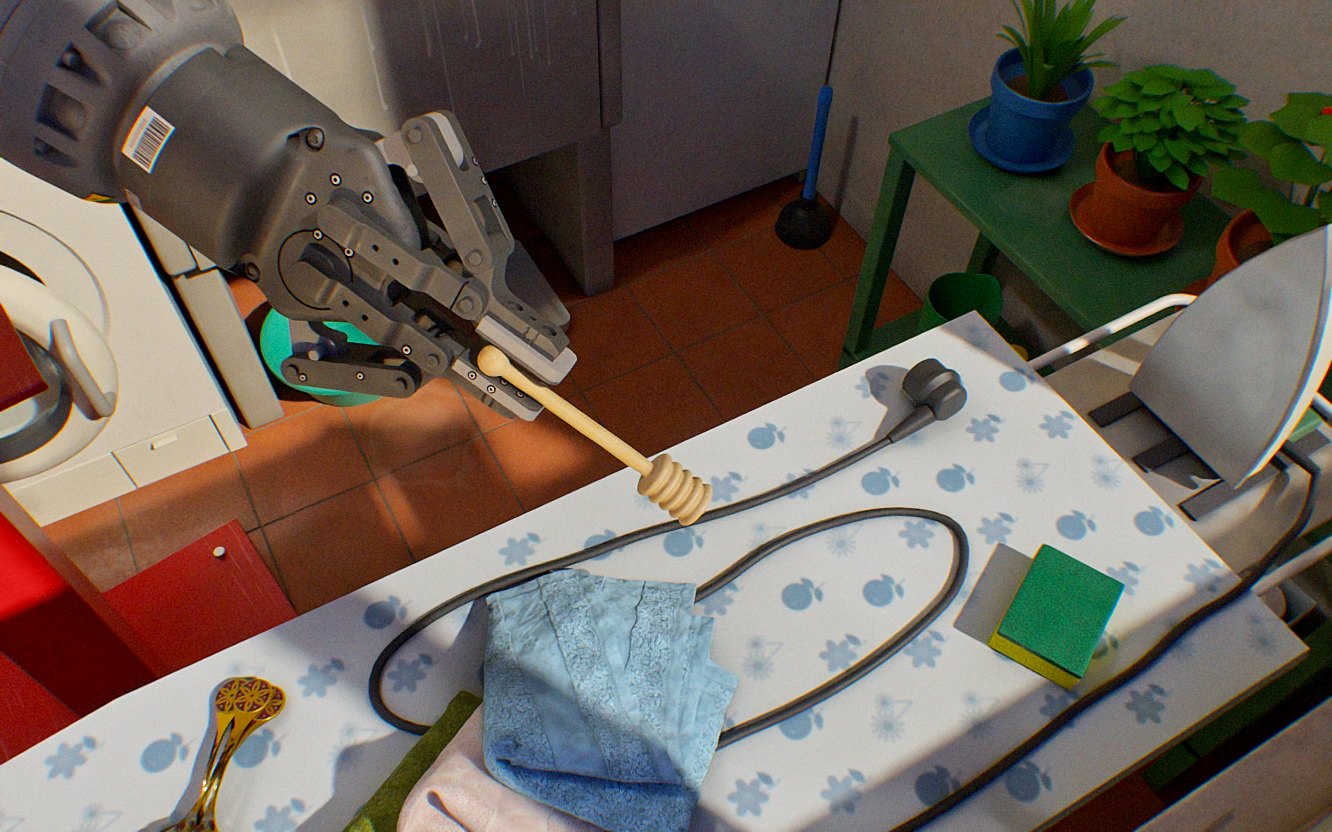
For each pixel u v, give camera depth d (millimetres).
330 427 1868
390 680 669
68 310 1297
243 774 632
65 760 636
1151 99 1161
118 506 1768
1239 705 1271
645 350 1984
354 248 388
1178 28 1328
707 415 1894
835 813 623
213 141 367
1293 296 665
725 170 2093
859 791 631
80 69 359
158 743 643
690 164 2029
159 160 369
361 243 387
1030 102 1294
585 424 413
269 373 1940
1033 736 648
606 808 583
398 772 611
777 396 1922
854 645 687
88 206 1352
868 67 1928
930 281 2020
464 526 1751
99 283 1443
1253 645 690
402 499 1781
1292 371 688
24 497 1656
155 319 1532
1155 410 813
